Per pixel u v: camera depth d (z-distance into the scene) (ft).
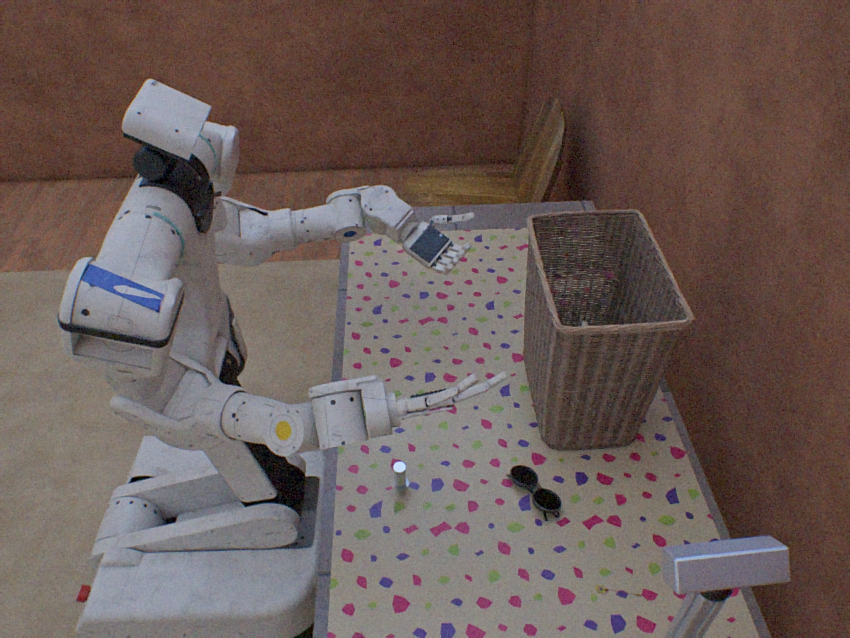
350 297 5.646
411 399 3.251
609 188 7.052
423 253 4.909
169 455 6.024
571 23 8.279
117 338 2.987
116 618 5.003
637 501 4.201
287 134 11.443
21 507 7.085
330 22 10.244
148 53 10.433
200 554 5.330
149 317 2.966
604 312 4.973
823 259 3.516
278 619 5.074
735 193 4.409
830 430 3.518
